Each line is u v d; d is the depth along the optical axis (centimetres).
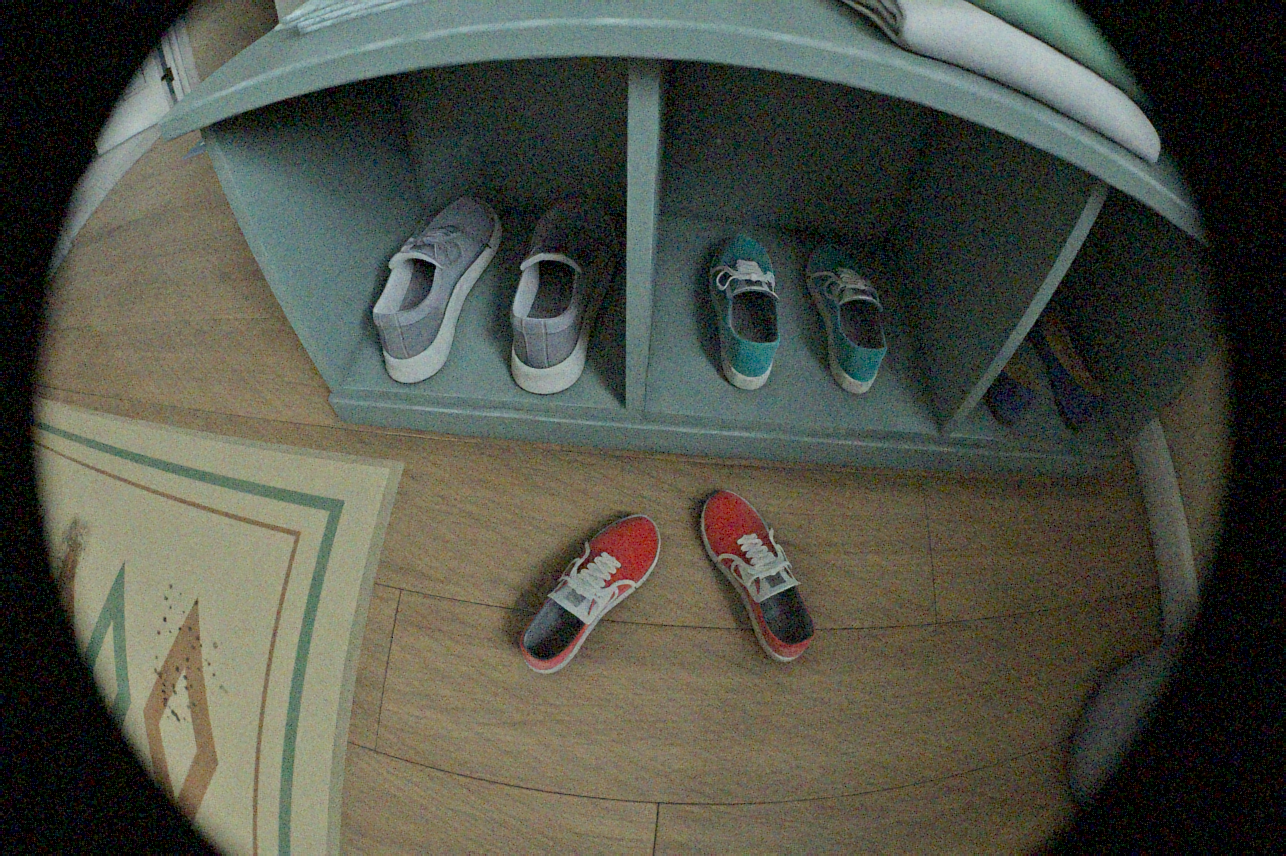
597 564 50.0
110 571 47.7
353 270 57.6
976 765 40.7
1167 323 42.4
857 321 61.9
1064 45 19.4
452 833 38.6
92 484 54.8
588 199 72.6
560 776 43.0
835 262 63.8
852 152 61.2
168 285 80.4
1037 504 57.7
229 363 68.7
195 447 59.9
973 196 46.4
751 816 40.6
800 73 23.6
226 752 38.6
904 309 65.7
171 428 61.8
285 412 64.0
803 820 39.9
